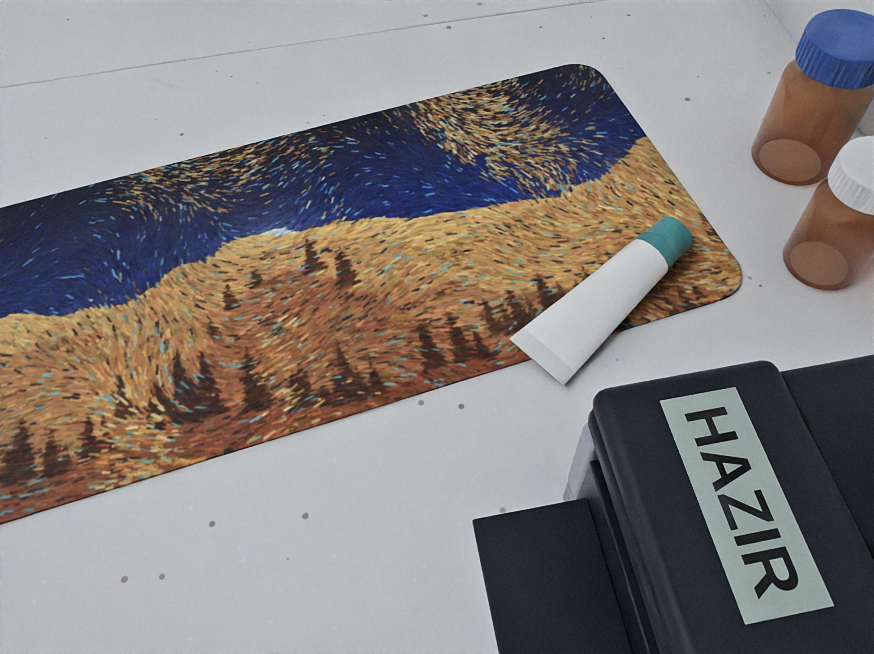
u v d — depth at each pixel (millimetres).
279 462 344
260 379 367
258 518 329
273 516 329
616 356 368
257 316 388
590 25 523
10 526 331
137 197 442
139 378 370
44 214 437
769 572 199
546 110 471
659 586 201
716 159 443
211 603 309
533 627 243
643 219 415
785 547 203
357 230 420
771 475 214
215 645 299
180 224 428
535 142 454
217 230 424
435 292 392
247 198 437
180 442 349
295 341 379
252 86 500
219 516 330
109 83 509
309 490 335
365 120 472
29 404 364
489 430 348
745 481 214
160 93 500
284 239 418
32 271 413
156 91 502
